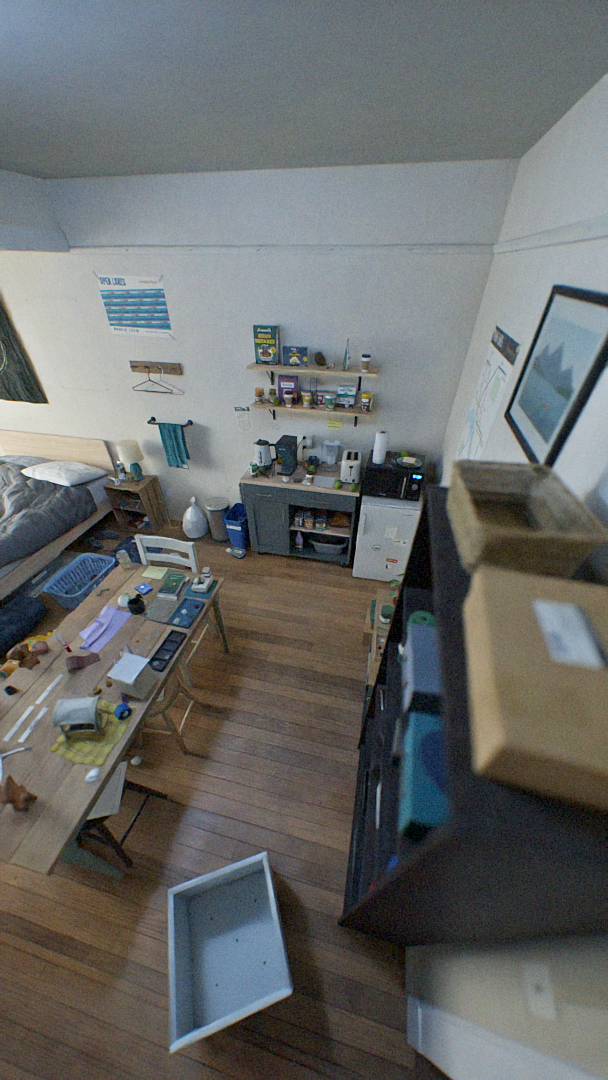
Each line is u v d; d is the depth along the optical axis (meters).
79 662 1.727
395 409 2.774
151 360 2.963
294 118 1.351
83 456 3.744
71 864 1.728
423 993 1.321
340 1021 1.372
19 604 2.762
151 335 2.829
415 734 0.697
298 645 2.729
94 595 2.113
